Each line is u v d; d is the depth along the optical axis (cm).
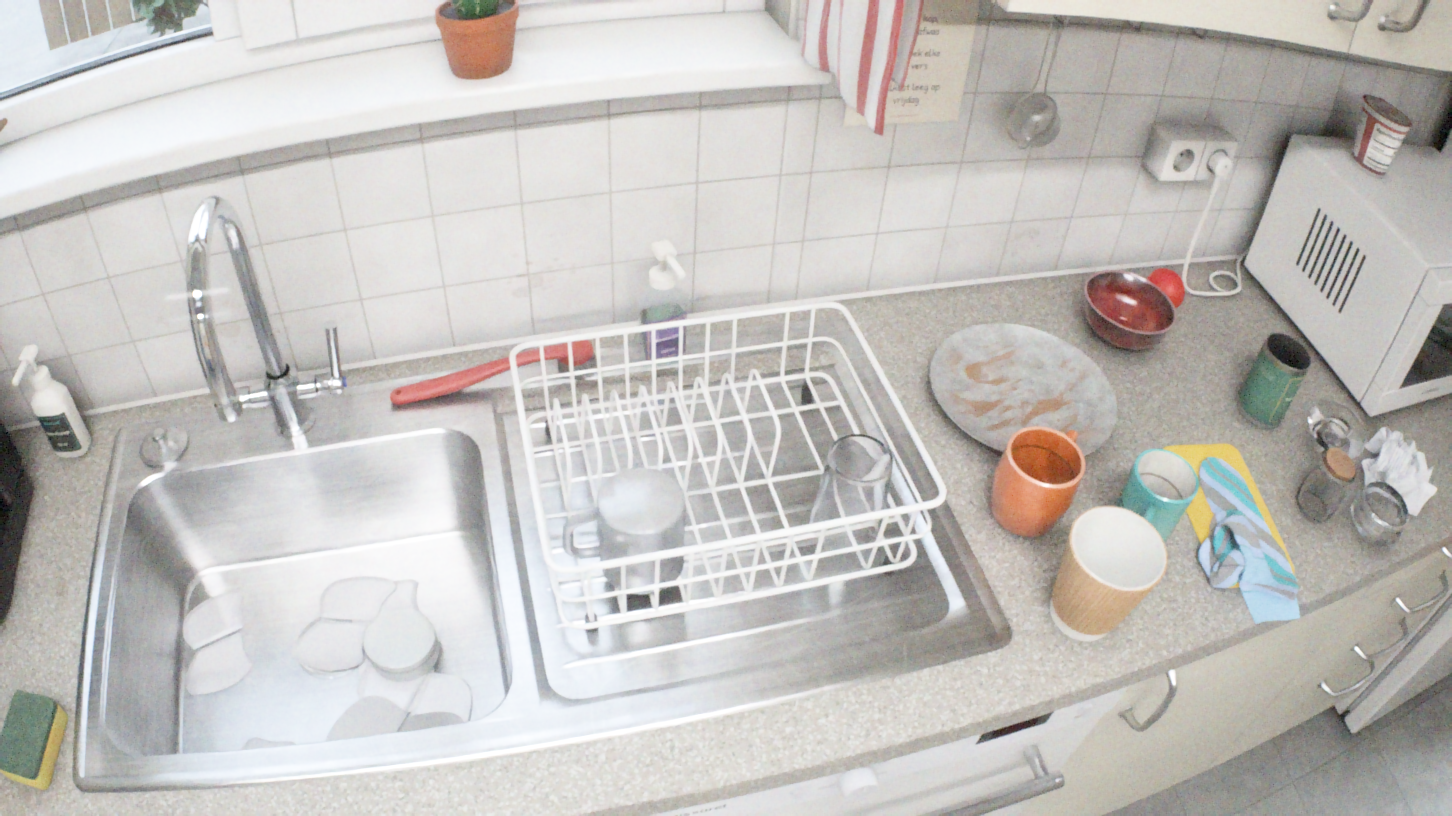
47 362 100.6
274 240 99.7
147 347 104.2
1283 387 107.2
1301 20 70.2
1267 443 110.7
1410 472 103.4
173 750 93.3
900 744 83.2
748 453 98.0
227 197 94.2
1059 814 138.7
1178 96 114.6
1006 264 130.0
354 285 107.0
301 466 106.2
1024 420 111.4
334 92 89.4
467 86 89.6
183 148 83.5
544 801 78.0
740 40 98.5
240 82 92.6
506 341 118.6
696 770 80.7
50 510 96.5
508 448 107.1
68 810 70.9
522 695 85.0
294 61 94.5
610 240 111.9
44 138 87.2
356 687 102.9
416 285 109.4
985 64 105.7
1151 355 121.8
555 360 116.3
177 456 102.7
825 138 108.7
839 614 92.9
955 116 110.1
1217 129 118.6
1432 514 102.1
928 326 123.7
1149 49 108.2
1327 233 115.9
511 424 109.7
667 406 104.3
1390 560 96.8
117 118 88.7
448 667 105.6
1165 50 108.7
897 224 120.4
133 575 95.4
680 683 86.9
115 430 106.1
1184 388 117.4
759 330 121.3
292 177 95.0
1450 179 118.3
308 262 103.1
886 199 117.2
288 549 114.2
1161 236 133.3
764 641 90.7
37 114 86.6
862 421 111.7
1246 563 92.1
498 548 96.6
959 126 111.5
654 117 101.6
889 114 107.9
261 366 111.3
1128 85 111.8
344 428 107.5
